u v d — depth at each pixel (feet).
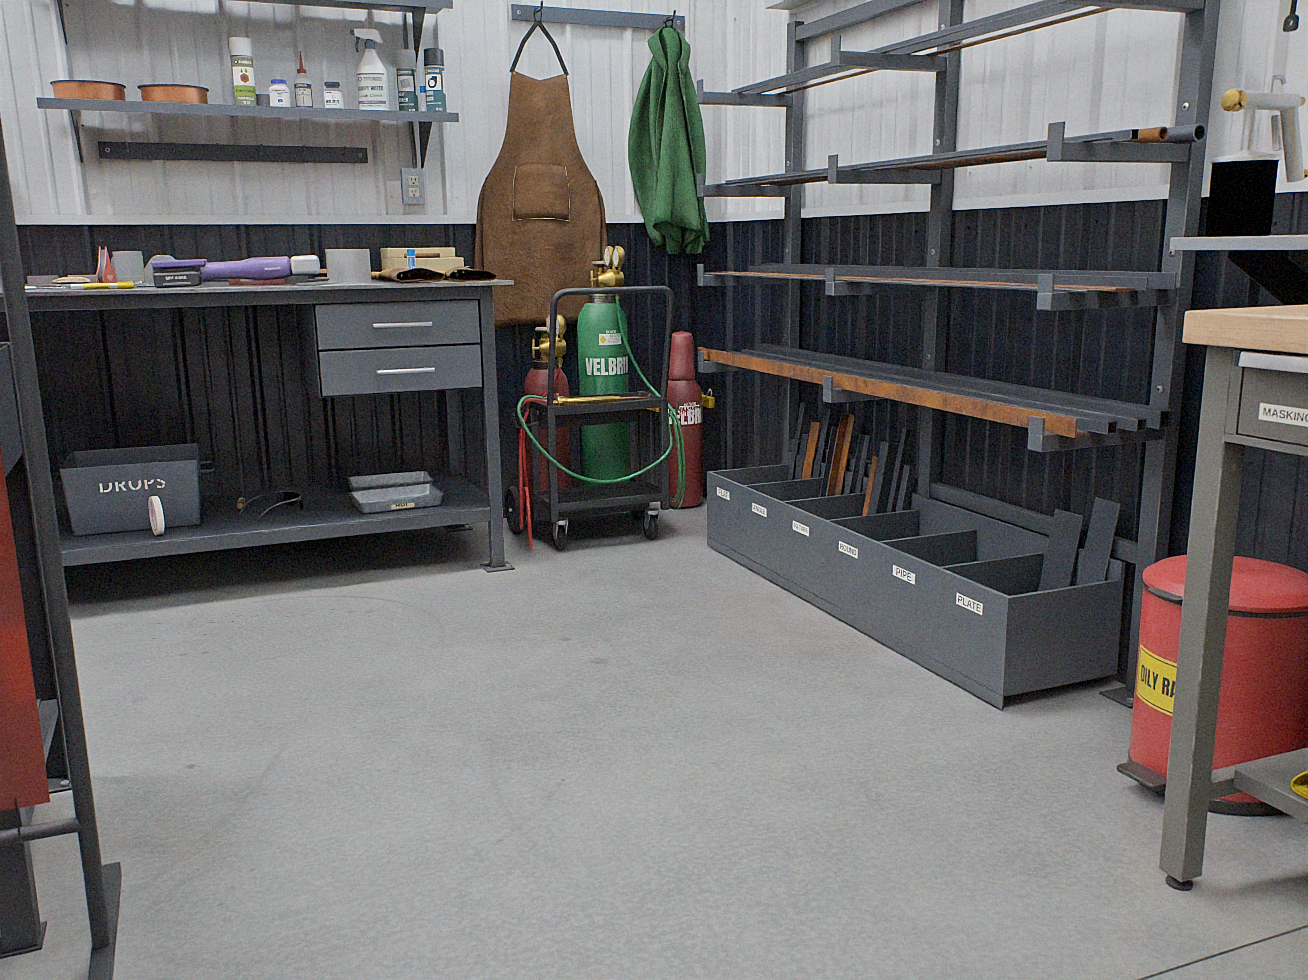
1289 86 6.911
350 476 13.167
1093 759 7.312
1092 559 8.435
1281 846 6.266
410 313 10.874
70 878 6.108
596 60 13.302
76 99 10.633
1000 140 9.287
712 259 14.300
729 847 6.303
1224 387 5.265
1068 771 7.152
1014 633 7.939
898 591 9.092
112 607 10.673
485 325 11.170
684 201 13.544
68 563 10.159
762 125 12.943
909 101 10.273
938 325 10.026
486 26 12.752
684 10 13.539
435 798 6.906
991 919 5.618
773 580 11.087
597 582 11.232
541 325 13.684
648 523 12.697
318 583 11.330
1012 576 8.873
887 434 11.199
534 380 12.698
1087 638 8.216
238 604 10.704
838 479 11.638
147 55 11.494
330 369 10.693
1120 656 8.537
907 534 10.431
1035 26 8.281
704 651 9.305
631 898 5.829
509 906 5.775
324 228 12.518
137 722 8.084
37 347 11.689
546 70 13.095
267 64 11.981
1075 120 8.525
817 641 9.503
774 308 13.096
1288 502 7.177
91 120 11.474
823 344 12.121
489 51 12.818
